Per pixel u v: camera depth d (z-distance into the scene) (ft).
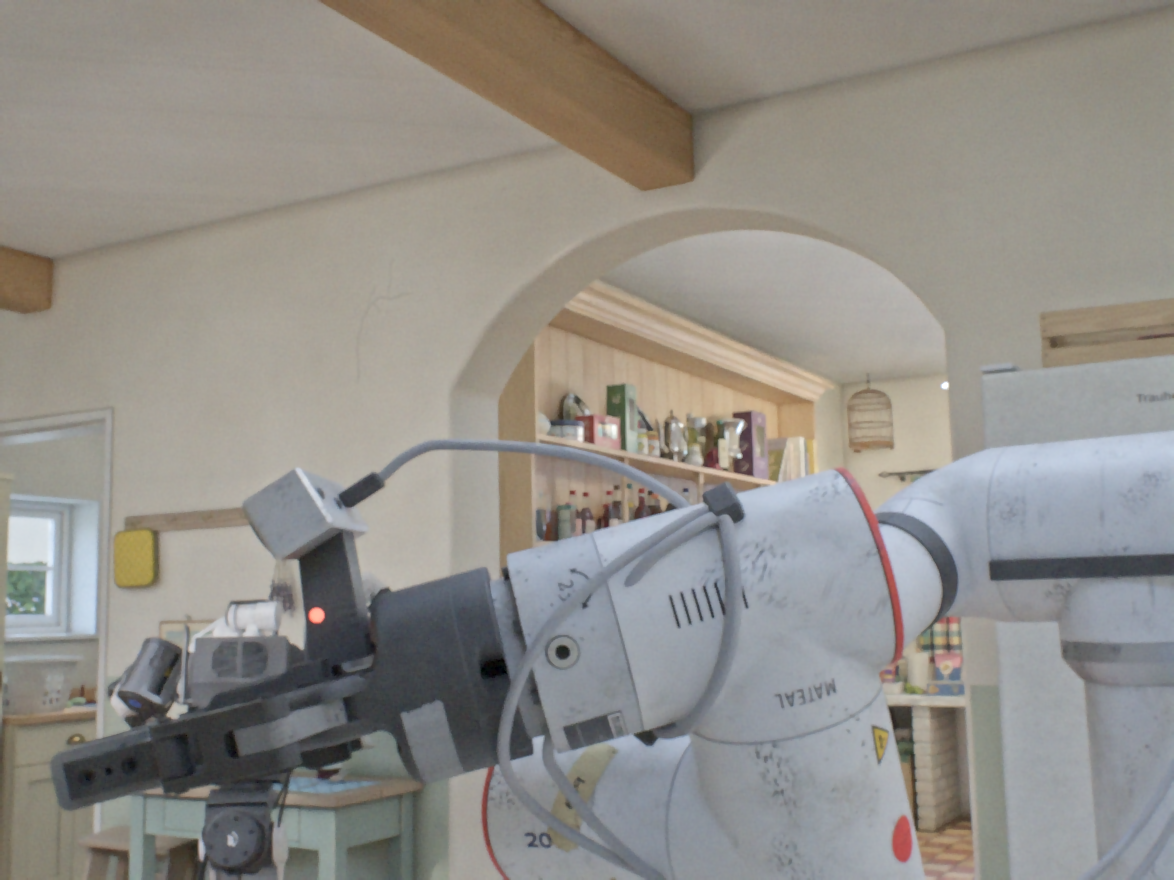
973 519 2.688
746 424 21.996
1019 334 9.613
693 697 1.571
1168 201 9.195
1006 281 9.701
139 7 9.015
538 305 12.271
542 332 17.523
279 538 1.519
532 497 15.704
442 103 10.813
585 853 1.801
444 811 11.699
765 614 1.541
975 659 9.527
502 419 16.030
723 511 1.575
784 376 23.001
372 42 9.637
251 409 13.399
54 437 15.970
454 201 12.367
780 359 25.513
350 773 12.271
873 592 1.548
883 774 1.619
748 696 1.569
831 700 1.571
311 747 1.527
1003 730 7.264
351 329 12.839
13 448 21.436
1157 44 9.342
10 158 11.895
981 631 9.527
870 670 1.620
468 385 12.334
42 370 15.117
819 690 1.565
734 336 23.434
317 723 1.496
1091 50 9.568
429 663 1.536
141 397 14.237
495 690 1.537
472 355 12.134
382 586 10.988
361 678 1.536
